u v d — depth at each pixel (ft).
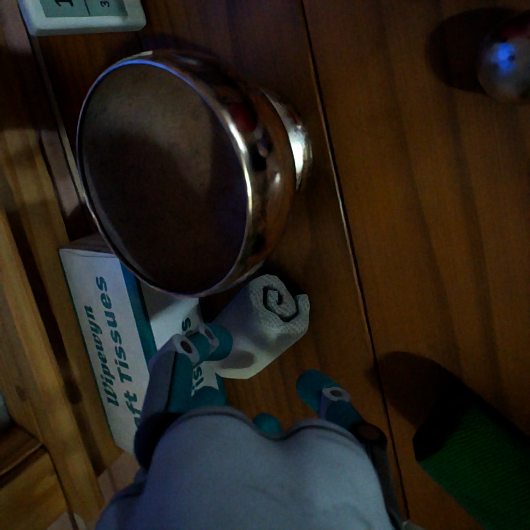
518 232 0.742
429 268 0.854
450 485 0.755
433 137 0.782
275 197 0.660
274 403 1.237
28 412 1.384
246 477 0.372
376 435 0.631
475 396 0.870
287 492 0.375
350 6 0.807
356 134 0.868
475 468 0.725
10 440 1.433
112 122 0.927
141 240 0.964
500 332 0.806
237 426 0.415
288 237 1.042
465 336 0.848
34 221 1.401
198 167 1.014
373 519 0.375
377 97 0.823
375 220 0.894
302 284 1.056
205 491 0.359
